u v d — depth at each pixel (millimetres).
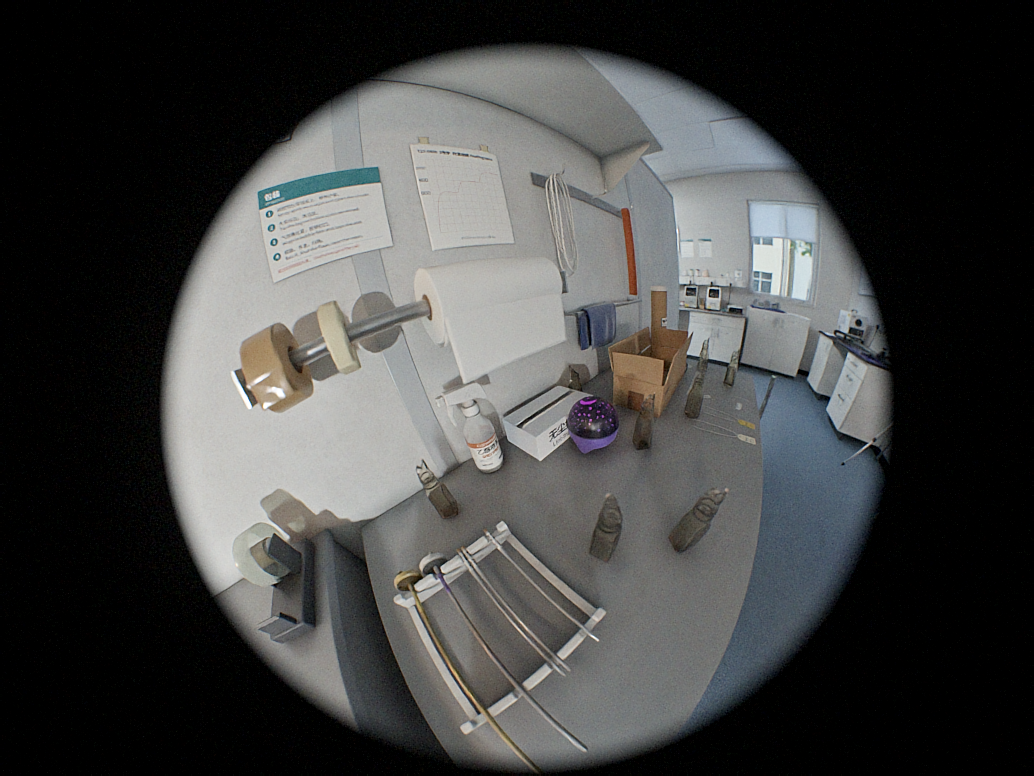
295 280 182
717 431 413
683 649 118
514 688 122
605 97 185
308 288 201
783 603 317
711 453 365
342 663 100
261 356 115
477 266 258
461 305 250
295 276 179
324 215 168
